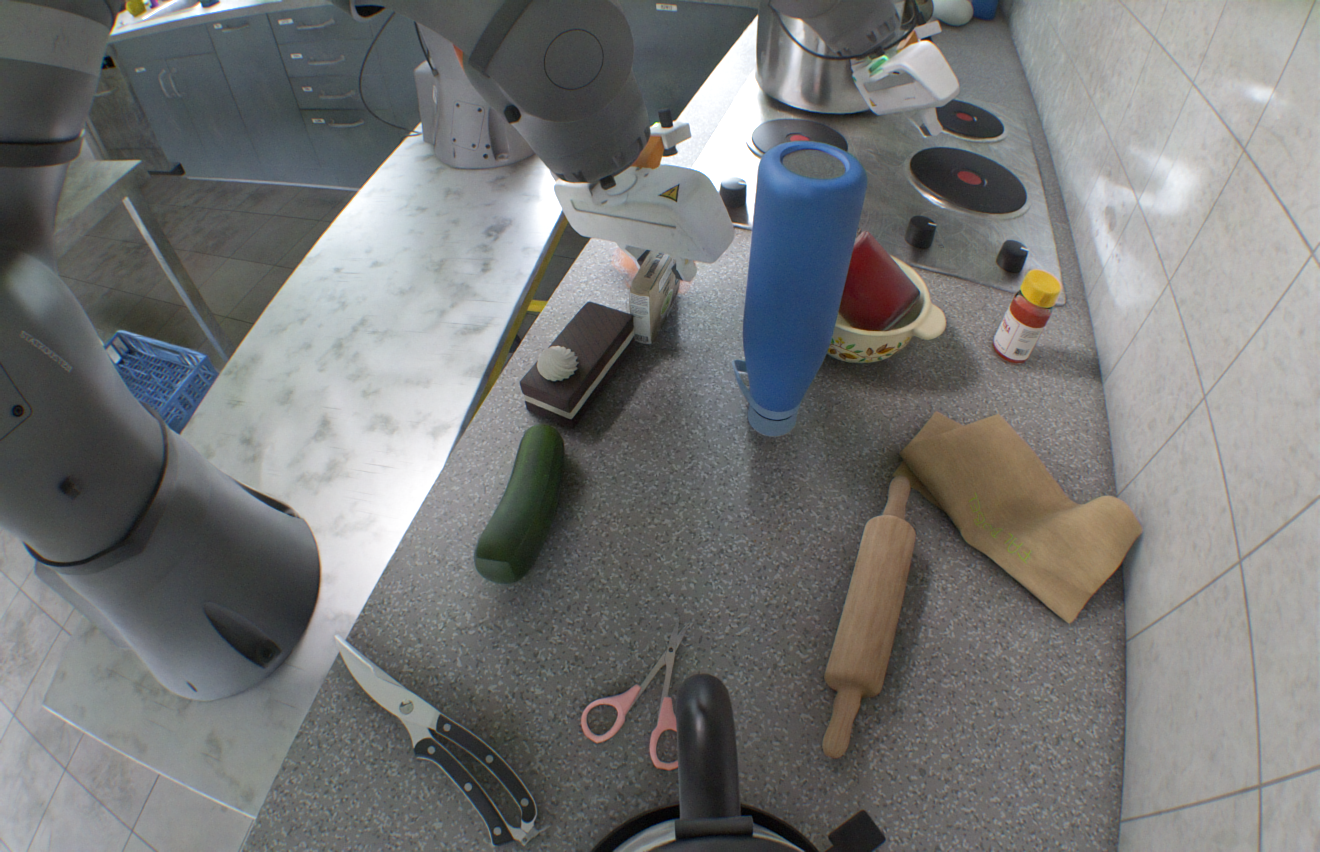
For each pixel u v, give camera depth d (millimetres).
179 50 2020
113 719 490
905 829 381
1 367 252
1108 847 357
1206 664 337
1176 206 498
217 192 2632
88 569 359
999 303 697
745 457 569
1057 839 366
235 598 494
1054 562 471
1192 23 461
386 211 992
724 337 658
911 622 474
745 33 1217
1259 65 352
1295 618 264
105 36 276
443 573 501
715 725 241
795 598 489
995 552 493
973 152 908
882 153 889
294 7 1741
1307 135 299
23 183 277
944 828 380
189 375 1473
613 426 590
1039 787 391
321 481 672
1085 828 368
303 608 566
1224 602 337
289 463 687
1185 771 318
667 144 566
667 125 568
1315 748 216
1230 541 348
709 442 579
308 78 2023
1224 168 413
